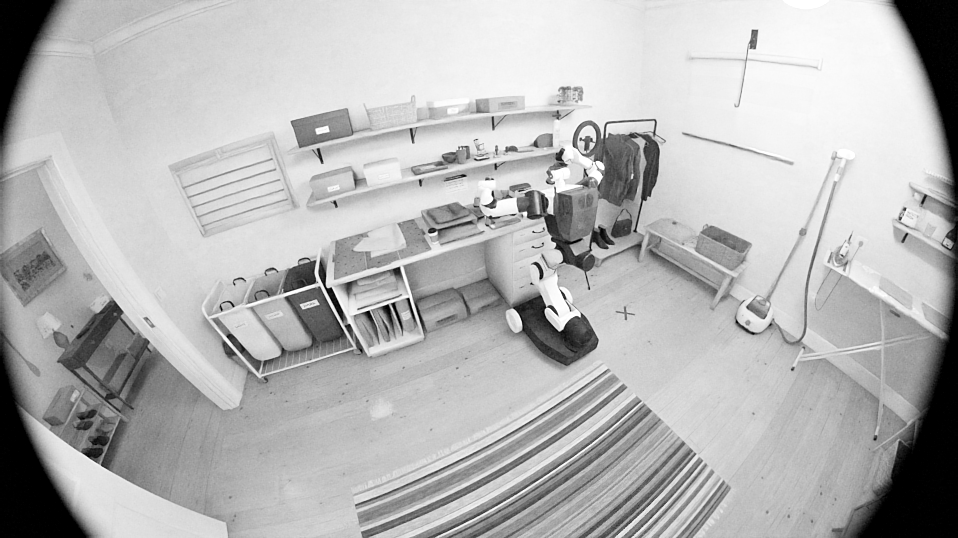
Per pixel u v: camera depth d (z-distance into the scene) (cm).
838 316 123.7
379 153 186.2
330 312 185.8
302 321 188.0
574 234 148.0
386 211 208.9
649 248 275.3
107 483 43.8
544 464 129.9
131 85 94.0
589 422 147.2
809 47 101.7
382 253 174.7
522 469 129.0
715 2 147.4
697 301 217.7
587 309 230.9
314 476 126.5
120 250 97.6
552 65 204.2
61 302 110.4
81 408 100.4
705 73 181.8
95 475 40.7
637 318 213.6
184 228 146.4
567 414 154.1
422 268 247.8
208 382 143.4
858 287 108.2
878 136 79.4
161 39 92.5
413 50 161.5
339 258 175.3
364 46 148.6
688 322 199.7
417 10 149.3
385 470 132.4
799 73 114.7
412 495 120.1
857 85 82.1
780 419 112.9
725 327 186.7
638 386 161.8
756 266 188.6
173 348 122.8
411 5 146.3
